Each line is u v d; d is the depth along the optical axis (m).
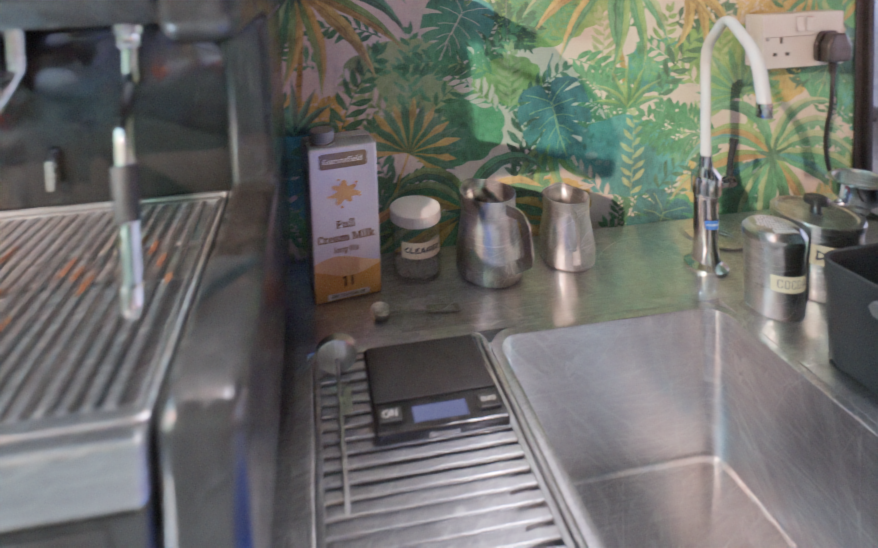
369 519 0.423
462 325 0.583
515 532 0.408
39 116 0.477
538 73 0.779
